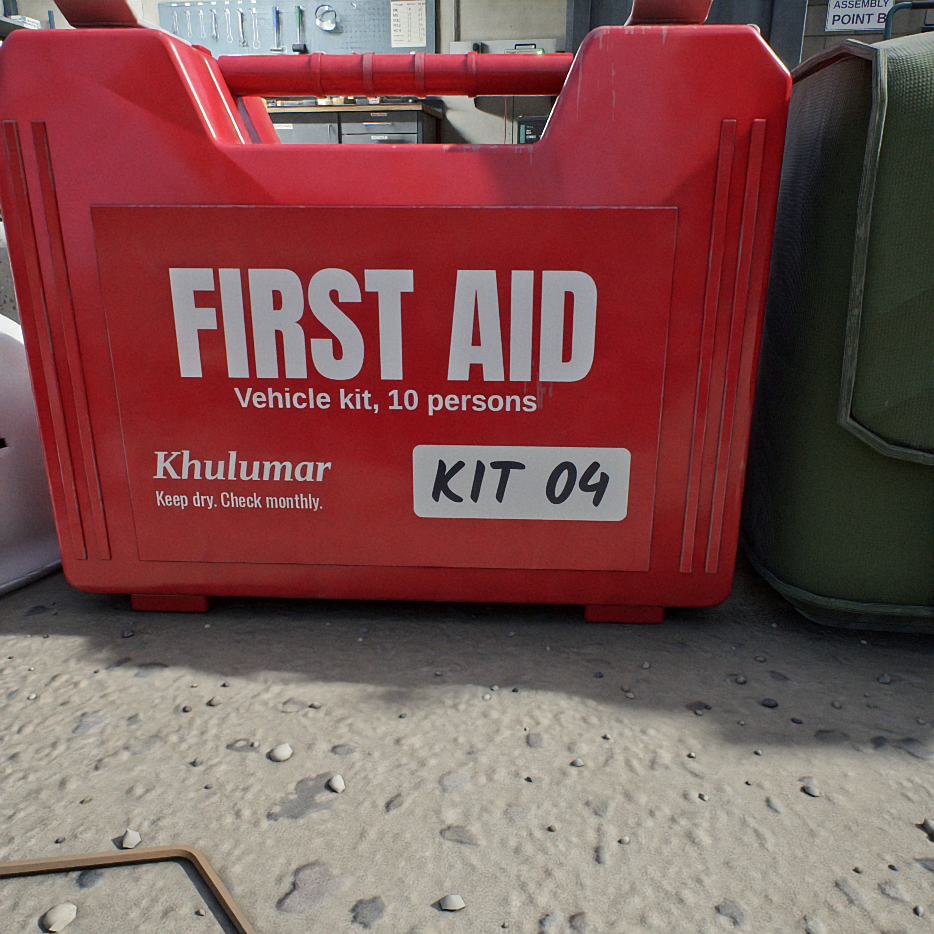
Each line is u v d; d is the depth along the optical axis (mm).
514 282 337
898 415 322
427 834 262
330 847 257
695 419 353
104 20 331
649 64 311
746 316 339
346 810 273
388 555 381
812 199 343
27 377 459
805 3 3663
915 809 274
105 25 334
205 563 388
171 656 365
